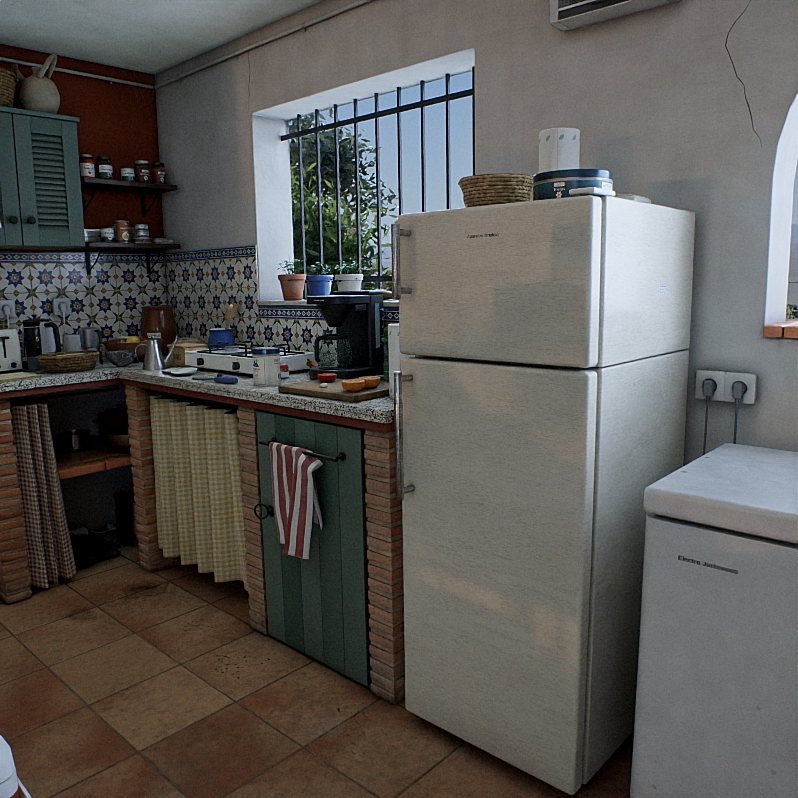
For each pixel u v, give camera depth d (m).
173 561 3.177
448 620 1.842
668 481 1.451
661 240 1.693
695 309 1.921
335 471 2.135
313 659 2.372
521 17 2.159
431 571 1.860
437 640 1.879
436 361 1.757
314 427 2.177
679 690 1.424
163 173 3.567
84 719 2.039
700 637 1.380
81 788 1.748
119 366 3.109
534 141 2.189
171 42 3.159
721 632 1.349
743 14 1.733
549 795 1.708
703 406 1.941
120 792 1.735
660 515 1.427
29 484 2.829
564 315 1.492
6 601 2.788
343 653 2.229
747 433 1.869
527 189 1.776
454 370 1.717
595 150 2.056
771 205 1.757
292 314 3.103
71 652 2.424
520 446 1.614
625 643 1.778
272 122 3.219
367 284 6.108
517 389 1.599
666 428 1.834
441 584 1.842
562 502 1.557
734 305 1.849
